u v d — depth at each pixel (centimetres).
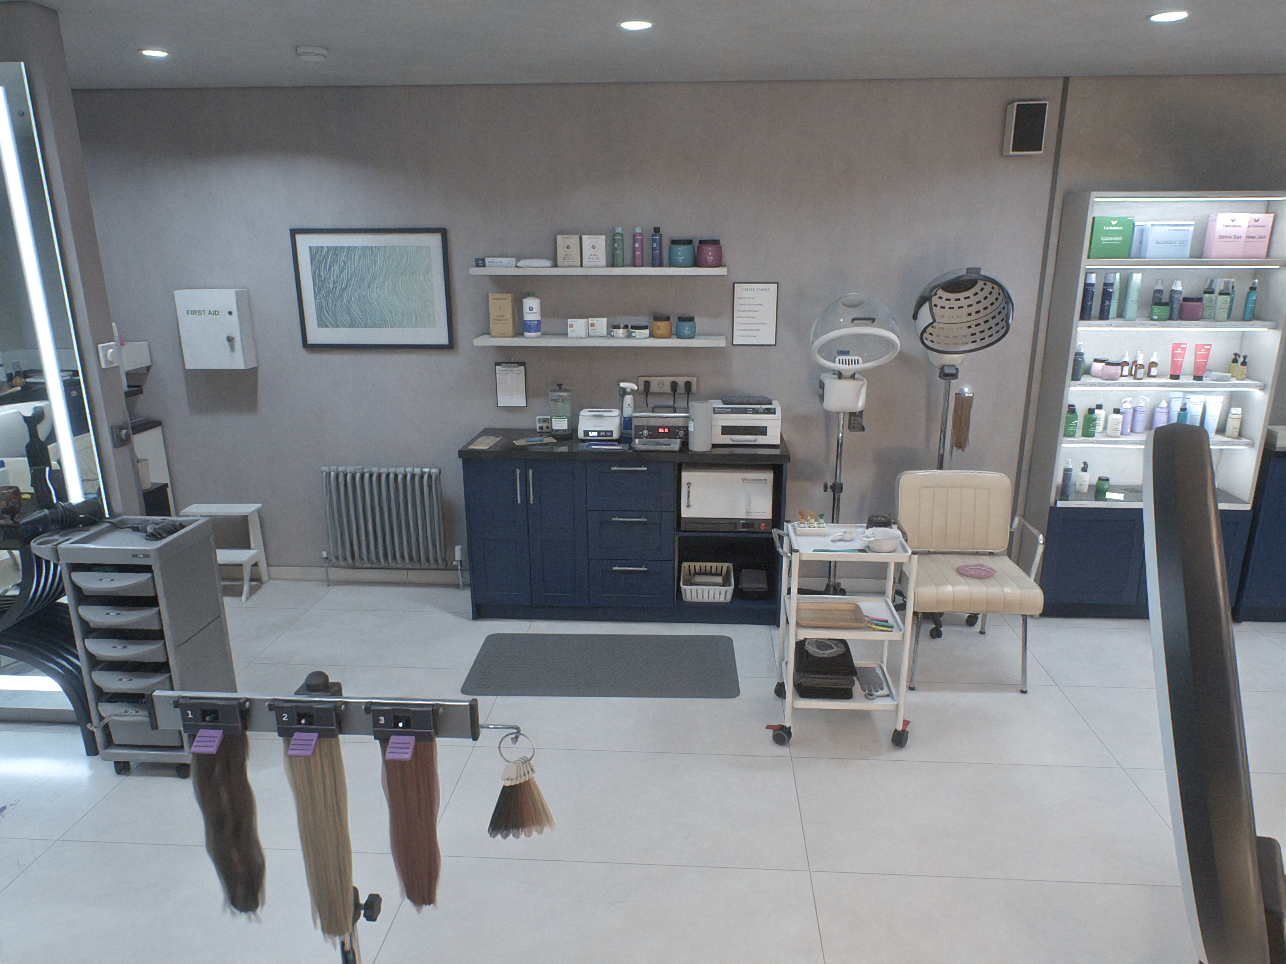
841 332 359.9
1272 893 57.6
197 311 432.2
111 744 303.7
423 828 120.0
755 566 463.3
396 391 450.8
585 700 355.9
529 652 396.3
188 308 432.1
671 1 268.5
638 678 372.0
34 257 286.0
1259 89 387.3
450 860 263.6
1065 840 272.0
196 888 252.4
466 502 412.4
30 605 304.2
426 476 449.4
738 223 417.0
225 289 437.0
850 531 321.4
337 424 457.8
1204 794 44.0
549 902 246.8
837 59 353.5
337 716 117.2
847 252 417.6
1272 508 407.7
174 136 421.9
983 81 393.3
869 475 447.7
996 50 337.6
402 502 452.8
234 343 435.6
